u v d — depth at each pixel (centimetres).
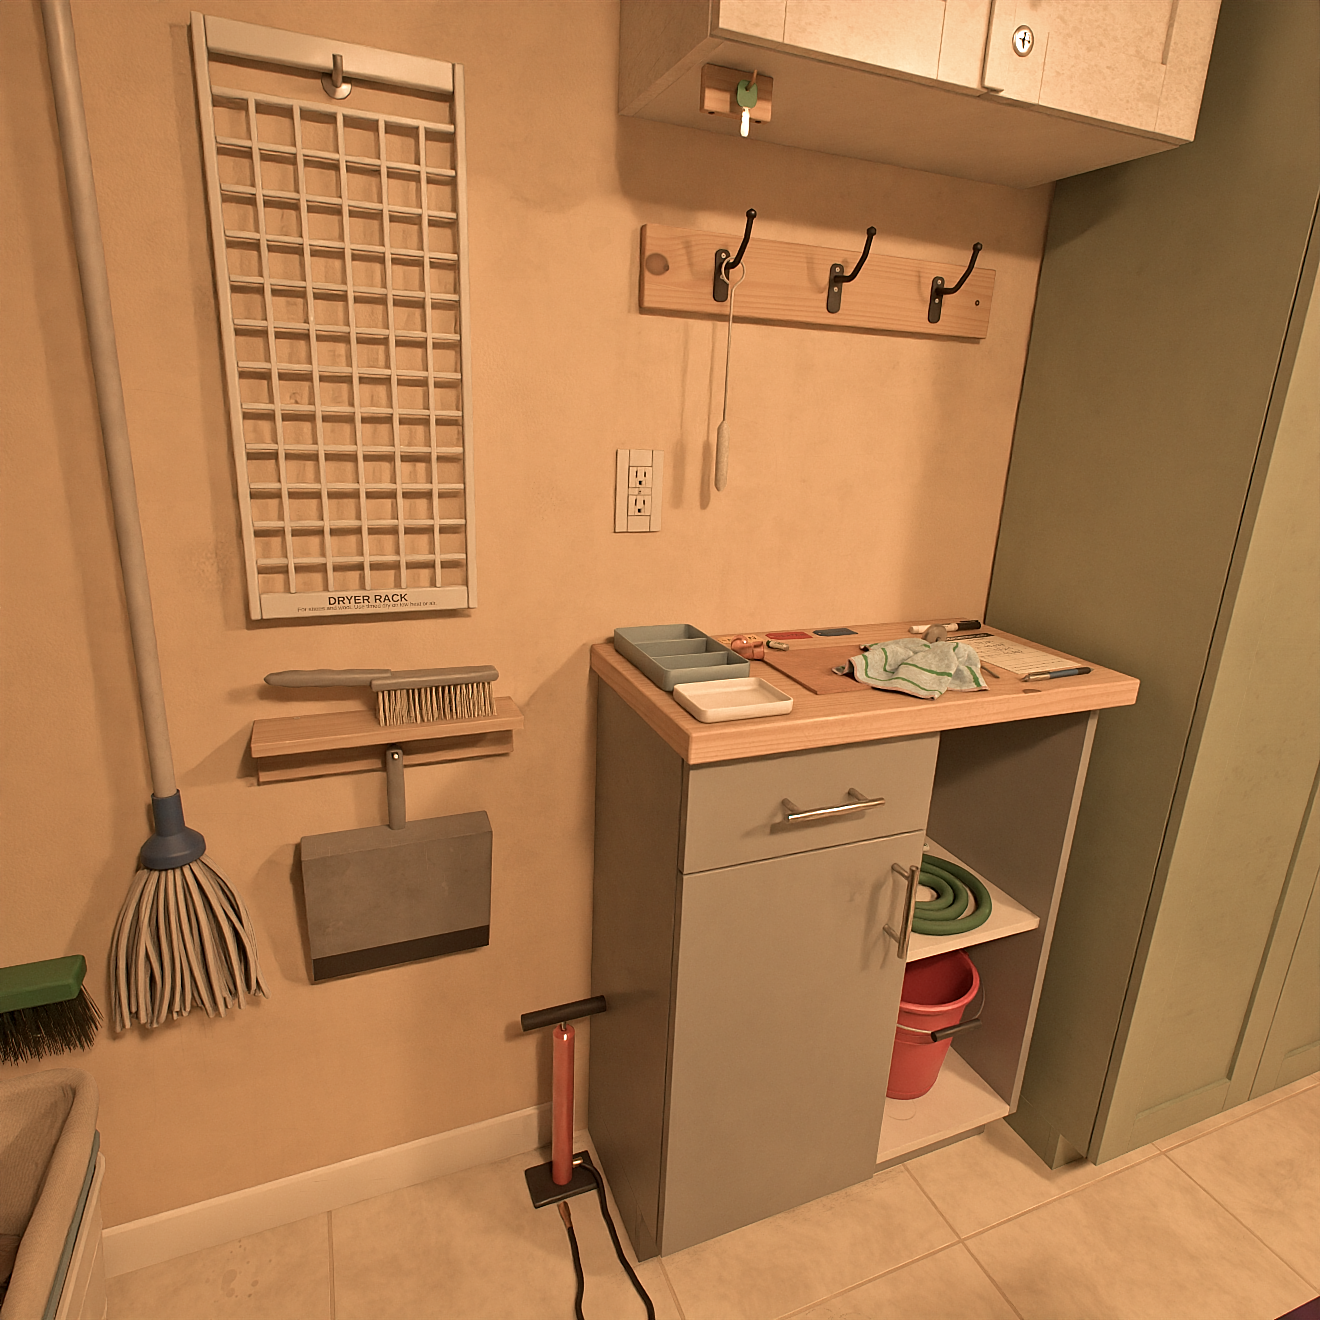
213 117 85.9
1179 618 114.8
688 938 100.8
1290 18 97.0
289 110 89.7
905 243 122.5
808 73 87.0
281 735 101.5
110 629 96.9
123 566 91.3
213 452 95.9
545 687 120.2
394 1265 122.6
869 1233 130.7
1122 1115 133.4
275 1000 117.8
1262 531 105.8
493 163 98.7
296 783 110.3
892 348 126.6
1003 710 107.2
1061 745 125.9
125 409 91.5
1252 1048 144.1
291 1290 118.6
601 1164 140.1
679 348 113.8
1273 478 103.7
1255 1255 130.1
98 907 105.1
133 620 92.9
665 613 124.4
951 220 124.4
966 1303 121.1
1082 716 122.0
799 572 131.5
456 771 118.6
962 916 131.5
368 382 100.1
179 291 90.4
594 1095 141.1
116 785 101.9
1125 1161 145.6
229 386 92.1
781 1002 110.1
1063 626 132.9
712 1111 110.8
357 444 98.9
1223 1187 141.5
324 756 108.8
